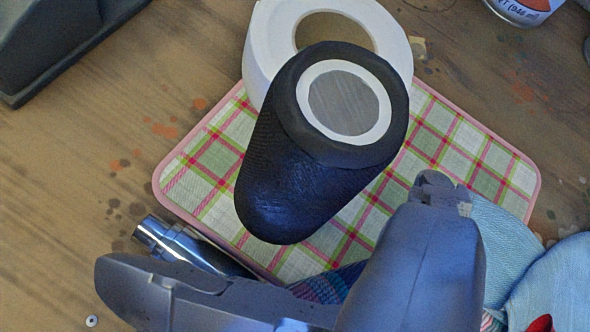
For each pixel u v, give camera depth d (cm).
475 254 13.8
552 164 47.8
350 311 12.1
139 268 15.1
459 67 50.1
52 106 35.4
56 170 33.4
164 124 37.4
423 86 46.7
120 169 34.8
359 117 21.6
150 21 41.3
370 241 37.6
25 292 29.6
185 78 39.8
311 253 35.8
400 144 21.8
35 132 34.2
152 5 42.1
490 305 37.1
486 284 37.7
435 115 45.5
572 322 38.1
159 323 14.8
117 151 35.3
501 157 45.6
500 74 51.5
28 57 32.4
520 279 39.4
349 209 38.3
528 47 55.0
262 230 31.1
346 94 22.0
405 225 14.9
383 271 13.0
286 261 34.9
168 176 35.1
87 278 31.0
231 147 37.7
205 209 34.9
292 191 23.6
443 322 11.6
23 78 33.3
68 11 33.2
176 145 36.9
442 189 20.5
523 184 44.9
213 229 34.4
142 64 39.2
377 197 39.6
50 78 35.6
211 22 43.1
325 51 21.9
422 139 43.8
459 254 13.4
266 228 30.3
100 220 32.8
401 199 40.2
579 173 48.4
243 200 30.2
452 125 45.6
